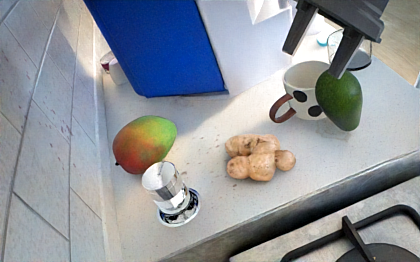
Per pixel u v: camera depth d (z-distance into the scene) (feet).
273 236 1.746
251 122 1.921
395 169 1.581
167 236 1.686
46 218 1.147
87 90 2.276
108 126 2.365
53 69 1.721
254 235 1.689
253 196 1.651
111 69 2.551
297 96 1.660
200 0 1.524
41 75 1.521
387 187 1.689
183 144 1.995
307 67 1.750
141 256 1.675
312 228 1.608
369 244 1.479
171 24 1.678
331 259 1.505
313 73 1.774
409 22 6.656
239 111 2.002
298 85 1.838
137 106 2.380
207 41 1.750
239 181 1.723
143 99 2.407
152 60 1.943
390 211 1.493
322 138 1.710
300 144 1.731
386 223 1.506
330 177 1.577
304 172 1.634
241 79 2.010
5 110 1.084
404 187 1.565
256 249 1.641
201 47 1.788
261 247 1.639
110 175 2.023
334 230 1.569
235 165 1.626
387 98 1.729
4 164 0.987
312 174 1.615
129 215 1.837
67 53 2.095
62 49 2.010
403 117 1.631
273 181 1.661
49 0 2.068
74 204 1.423
